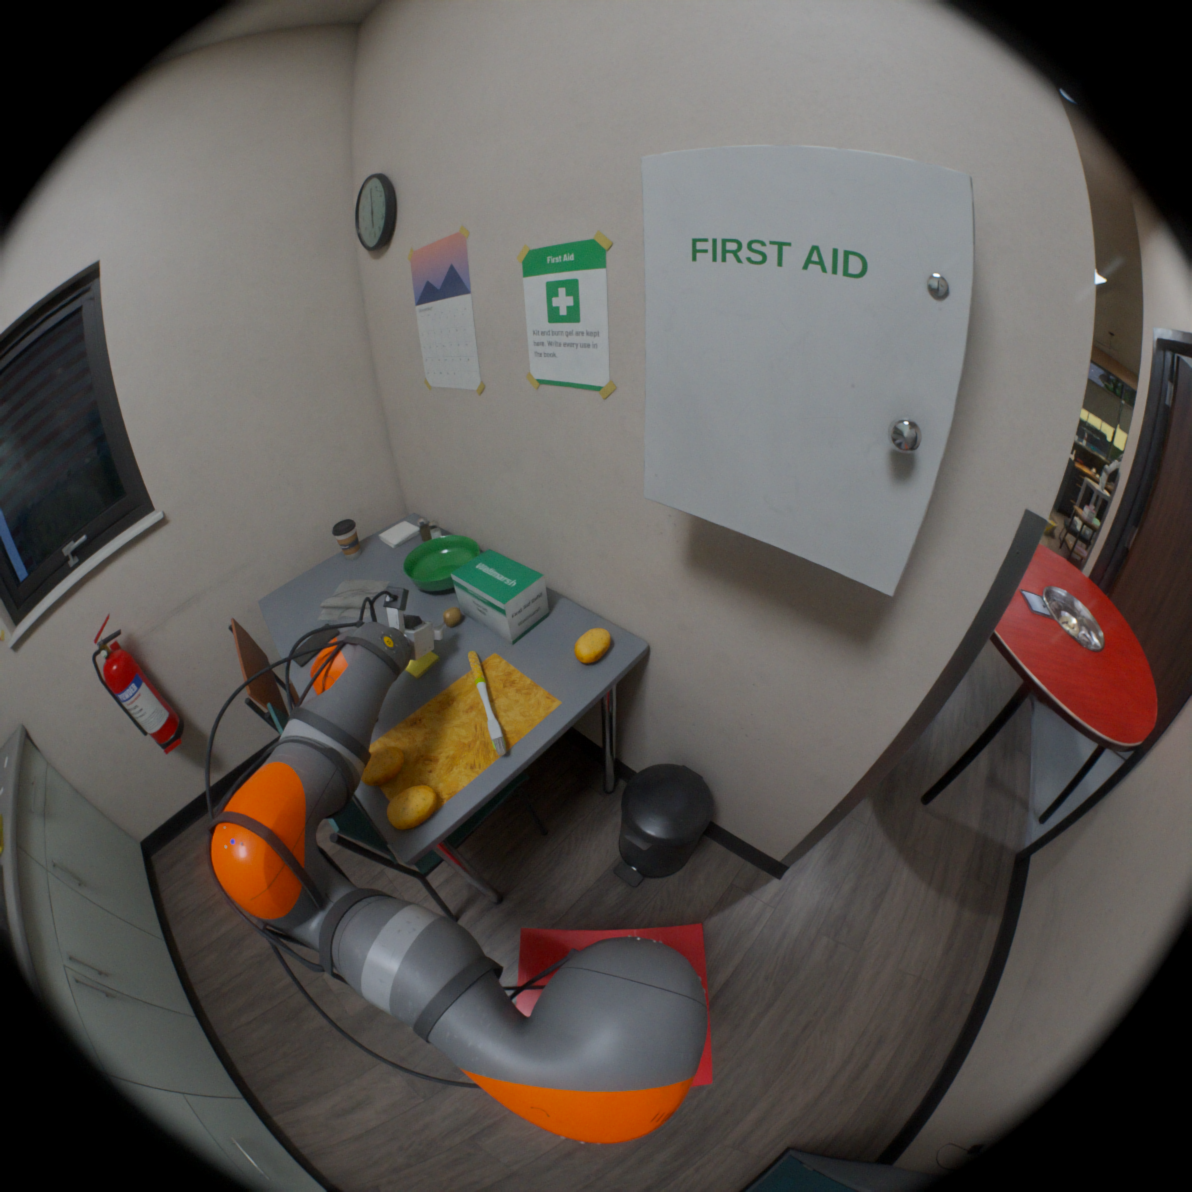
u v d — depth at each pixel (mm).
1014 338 251
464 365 938
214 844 278
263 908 272
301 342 1025
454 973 265
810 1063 566
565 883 1167
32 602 487
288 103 435
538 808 1387
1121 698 543
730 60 226
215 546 1055
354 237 958
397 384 1208
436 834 635
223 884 264
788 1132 364
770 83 230
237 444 1001
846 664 647
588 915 1079
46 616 526
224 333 804
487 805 965
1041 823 901
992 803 1088
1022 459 312
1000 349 273
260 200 636
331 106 553
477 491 1181
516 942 1005
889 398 311
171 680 1013
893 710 610
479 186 606
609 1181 302
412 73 445
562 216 558
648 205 350
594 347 680
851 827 1201
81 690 676
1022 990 321
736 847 1196
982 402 324
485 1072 187
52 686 557
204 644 1106
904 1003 623
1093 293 124
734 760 989
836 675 671
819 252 276
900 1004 626
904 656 558
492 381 904
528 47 321
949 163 171
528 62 351
